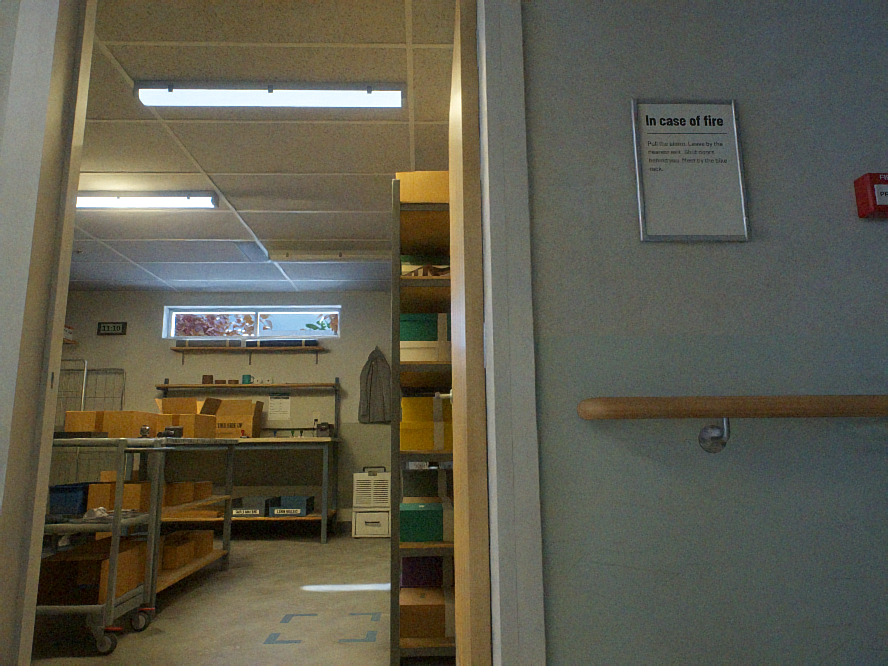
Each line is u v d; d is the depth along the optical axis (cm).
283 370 635.7
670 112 137.0
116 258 531.4
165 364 633.3
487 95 136.0
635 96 138.4
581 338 128.1
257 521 608.3
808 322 130.1
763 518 122.6
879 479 124.6
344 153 343.9
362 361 639.7
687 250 132.2
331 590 366.4
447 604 251.3
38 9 136.7
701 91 139.1
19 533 122.8
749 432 125.6
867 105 139.7
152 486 301.3
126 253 517.9
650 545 121.0
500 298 127.9
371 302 651.2
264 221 447.1
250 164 356.2
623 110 137.7
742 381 127.4
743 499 123.1
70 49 141.5
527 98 137.5
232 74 269.7
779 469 124.4
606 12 142.0
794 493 123.6
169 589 373.1
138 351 634.8
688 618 118.8
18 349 123.1
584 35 140.8
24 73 133.8
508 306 127.7
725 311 130.0
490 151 133.7
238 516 549.4
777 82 140.0
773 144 137.2
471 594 130.2
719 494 123.2
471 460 135.2
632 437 124.7
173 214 431.9
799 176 136.0
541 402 125.4
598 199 133.7
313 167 360.9
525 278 128.8
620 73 139.3
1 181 129.3
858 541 122.3
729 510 122.7
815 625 119.2
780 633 118.8
